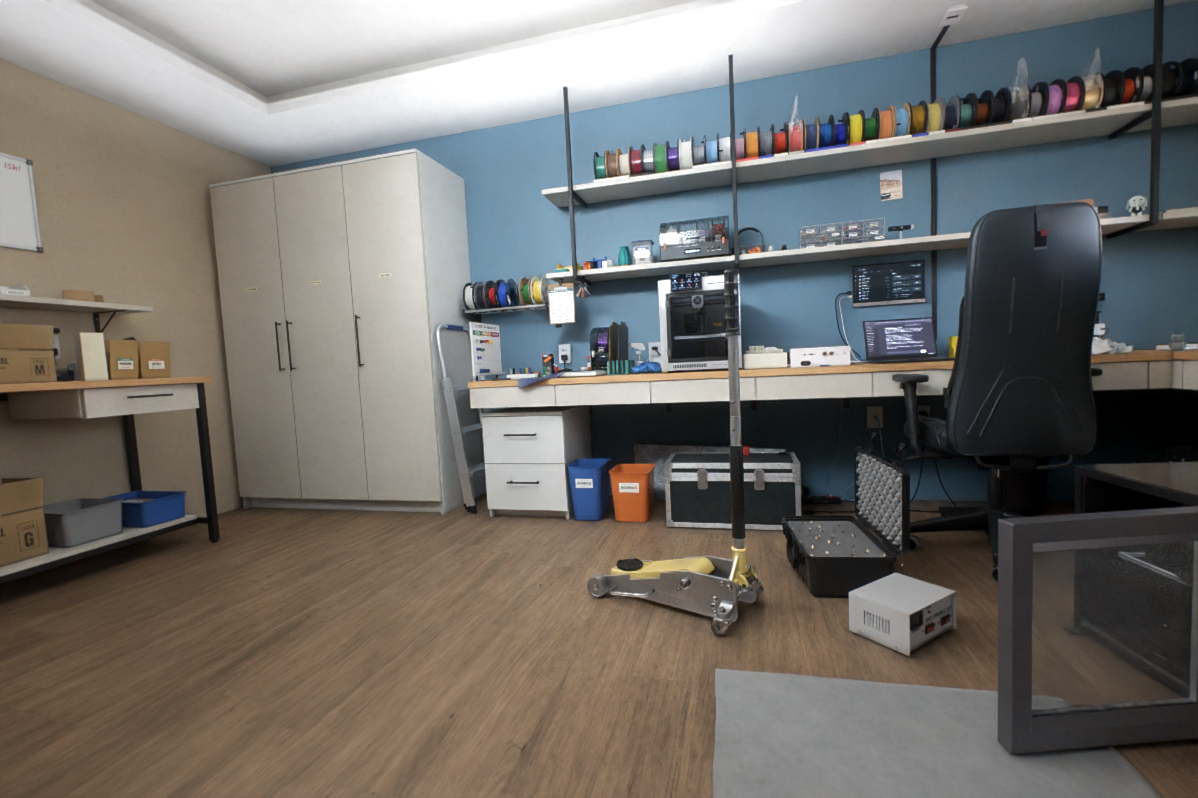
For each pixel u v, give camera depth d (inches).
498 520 118.13
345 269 125.85
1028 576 41.77
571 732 48.78
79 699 57.84
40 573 98.53
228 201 133.00
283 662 63.32
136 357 103.51
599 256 131.87
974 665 55.92
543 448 115.49
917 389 93.49
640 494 110.39
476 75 112.07
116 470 114.68
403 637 67.89
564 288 124.67
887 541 75.86
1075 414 73.95
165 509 107.49
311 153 146.88
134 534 100.89
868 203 115.64
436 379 123.91
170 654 66.53
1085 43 103.71
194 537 116.71
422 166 120.95
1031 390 74.36
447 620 71.92
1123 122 98.03
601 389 108.29
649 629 66.81
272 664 63.00
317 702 55.19
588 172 130.88
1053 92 97.87
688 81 118.75
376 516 126.54
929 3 95.96
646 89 121.33
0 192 97.69
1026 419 74.85
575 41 104.47
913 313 115.12
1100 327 101.44
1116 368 85.86
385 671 60.32
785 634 64.00
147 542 114.72
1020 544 41.55
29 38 93.29
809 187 118.40
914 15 99.20
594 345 134.04
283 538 112.72
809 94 116.89
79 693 58.98
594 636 65.76
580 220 132.37
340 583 86.64
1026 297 72.05
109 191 114.95
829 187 117.36
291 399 132.93
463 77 112.58
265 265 131.68
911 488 118.00
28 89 102.26
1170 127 101.41
